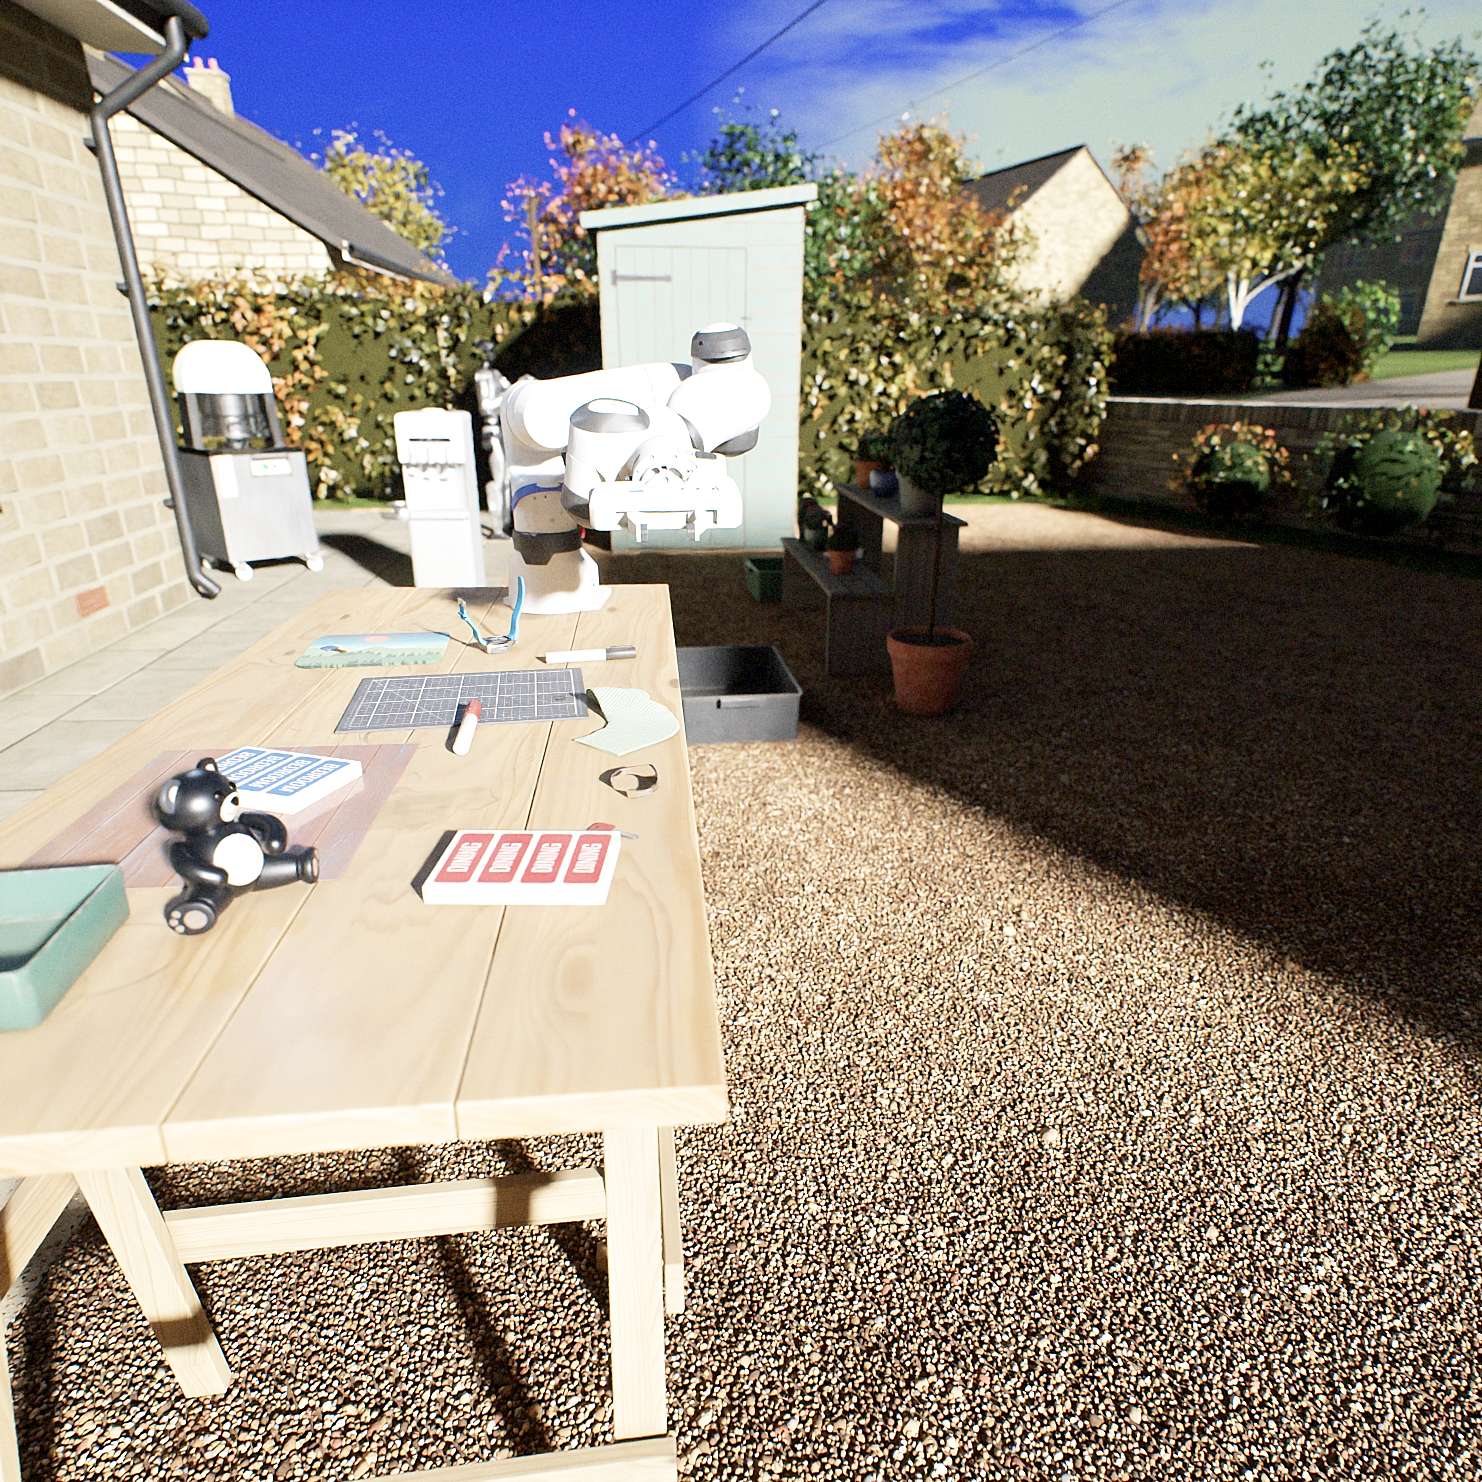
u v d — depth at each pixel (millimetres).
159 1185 1519
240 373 5463
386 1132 594
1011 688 3853
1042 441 9309
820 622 4853
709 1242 1418
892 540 7141
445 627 1661
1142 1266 1391
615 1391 861
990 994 1982
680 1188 1506
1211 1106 1684
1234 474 7405
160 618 4796
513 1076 615
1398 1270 1400
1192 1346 1286
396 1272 1378
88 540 4217
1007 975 2036
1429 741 3345
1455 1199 1514
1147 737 3366
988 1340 1288
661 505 1283
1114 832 2663
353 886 837
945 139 36936
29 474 3843
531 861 846
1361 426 7156
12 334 3786
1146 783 2989
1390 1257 1415
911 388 9016
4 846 905
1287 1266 1396
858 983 2002
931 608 3472
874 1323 1302
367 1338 1282
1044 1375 1241
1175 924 2238
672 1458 852
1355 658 4265
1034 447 9322
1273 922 2240
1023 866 2473
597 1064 625
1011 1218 1460
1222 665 4170
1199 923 2237
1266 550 6761
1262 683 3929
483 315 8486
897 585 3893
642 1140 827
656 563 6272
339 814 967
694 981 709
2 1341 807
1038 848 2569
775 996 1969
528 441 1631
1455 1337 1310
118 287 4518
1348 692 3837
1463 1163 1582
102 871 778
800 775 3024
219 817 787
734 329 1656
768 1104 1676
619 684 1370
